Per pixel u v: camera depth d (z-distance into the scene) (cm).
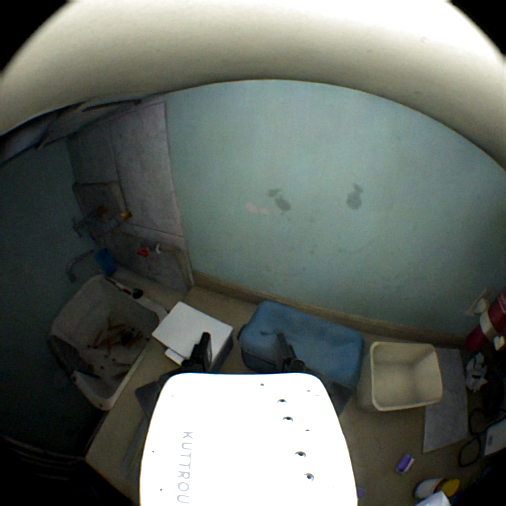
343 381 24.0
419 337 37.0
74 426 40.0
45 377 34.0
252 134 25.6
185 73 14.1
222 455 5.0
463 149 13.8
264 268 42.1
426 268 27.9
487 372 22.0
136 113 26.5
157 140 29.5
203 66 12.7
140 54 6.5
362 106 17.9
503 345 12.2
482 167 13.1
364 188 25.0
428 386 24.3
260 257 40.5
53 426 26.3
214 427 6.5
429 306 32.3
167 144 29.8
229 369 35.8
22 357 24.8
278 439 5.9
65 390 43.3
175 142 29.8
